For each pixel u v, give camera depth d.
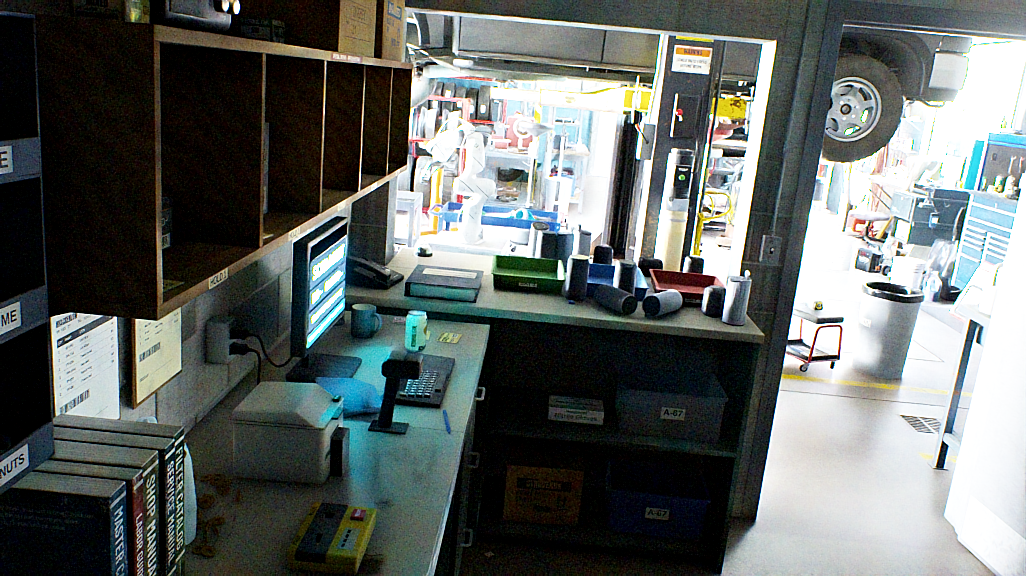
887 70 6.059
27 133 0.869
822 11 3.153
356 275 3.088
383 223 3.414
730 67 6.105
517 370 3.541
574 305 3.105
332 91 2.026
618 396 3.341
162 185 1.347
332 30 1.738
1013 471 3.304
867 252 9.574
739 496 3.637
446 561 2.601
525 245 8.852
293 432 1.686
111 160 0.967
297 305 2.093
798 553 3.407
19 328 0.868
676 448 3.102
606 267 3.577
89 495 1.091
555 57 6.148
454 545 2.611
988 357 3.606
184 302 1.085
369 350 2.570
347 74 2.015
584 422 3.220
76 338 1.371
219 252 1.313
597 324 2.960
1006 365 3.389
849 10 3.136
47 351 0.925
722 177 11.207
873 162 14.097
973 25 3.131
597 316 2.983
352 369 2.355
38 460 0.927
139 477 1.159
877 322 5.718
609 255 3.696
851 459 4.378
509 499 3.273
